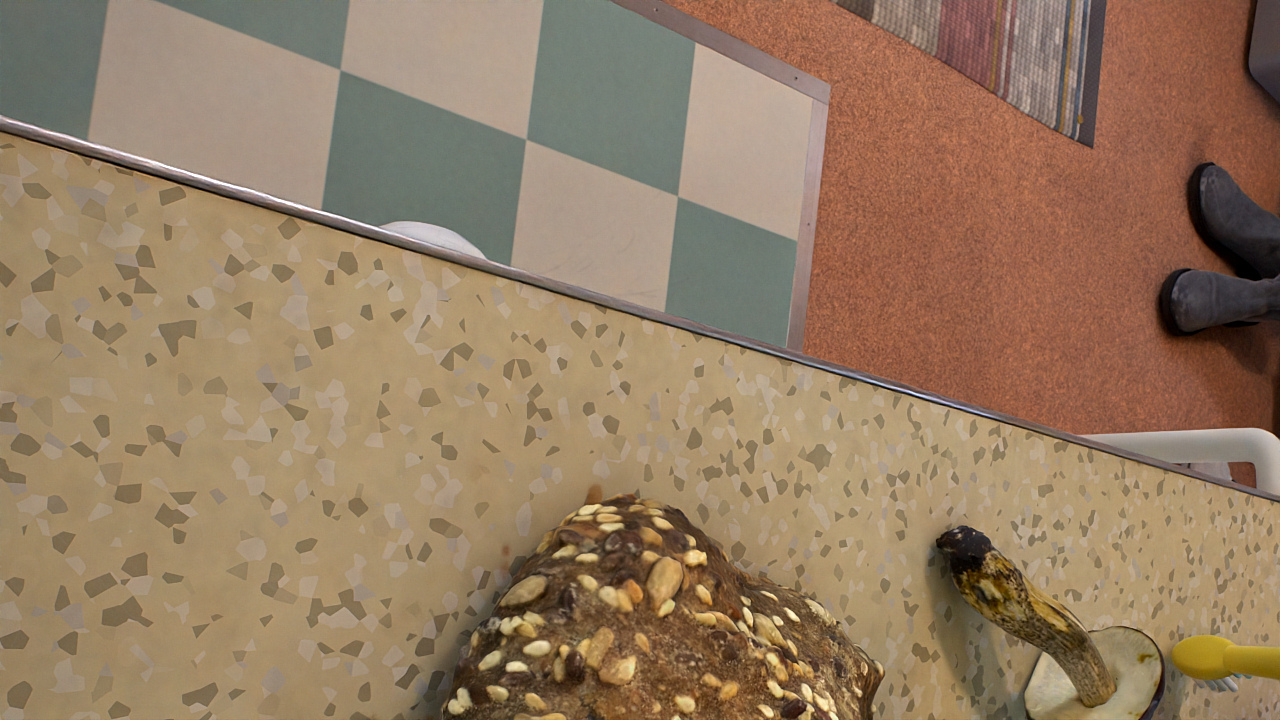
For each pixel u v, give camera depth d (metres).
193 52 1.044
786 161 1.469
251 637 0.205
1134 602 0.369
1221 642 0.369
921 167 1.622
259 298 0.205
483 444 0.232
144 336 0.194
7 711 0.183
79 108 0.990
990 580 0.306
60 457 0.187
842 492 0.291
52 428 0.186
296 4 1.098
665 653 0.223
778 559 0.279
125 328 0.192
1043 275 1.790
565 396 0.243
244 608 0.204
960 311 1.675
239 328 0.203
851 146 1.540
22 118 0.964
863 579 0.296
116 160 0.191
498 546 0.234
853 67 1.541
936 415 0.312
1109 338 1.897
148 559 0.195
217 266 0.201
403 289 0.221
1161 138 1.980
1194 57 2.039
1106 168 1.886
